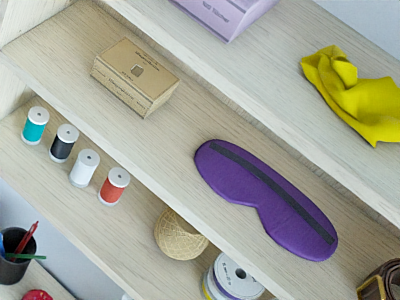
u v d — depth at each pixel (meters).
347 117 0.736
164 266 1.064
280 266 0.863
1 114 1.153
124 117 0.955
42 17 1.024
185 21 0.789
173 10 0.796
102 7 1.082
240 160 0.938
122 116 0.955
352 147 0.726
